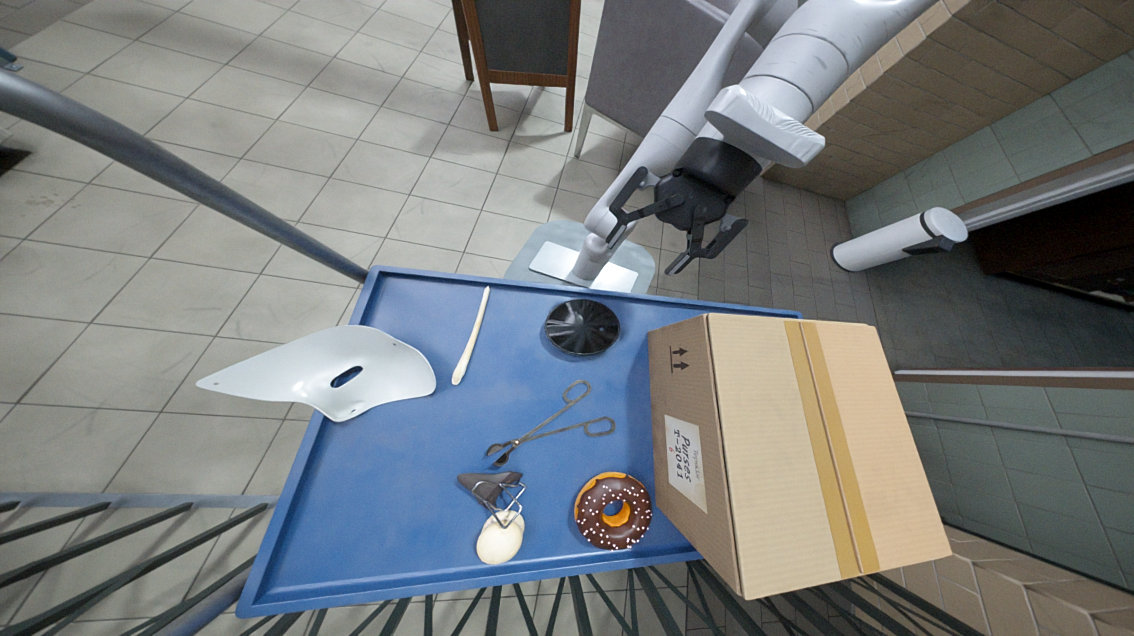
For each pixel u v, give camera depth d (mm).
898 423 299
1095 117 1001
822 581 225
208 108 1022
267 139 1038
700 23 747
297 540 268
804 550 230
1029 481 946
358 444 303
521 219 1193
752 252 1474
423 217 1088
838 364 305
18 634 360
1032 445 957
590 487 321
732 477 235
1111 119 969
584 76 1609
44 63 939
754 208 1596
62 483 654
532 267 801
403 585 268
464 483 289
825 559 232
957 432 1126
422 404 330
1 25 943
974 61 1045
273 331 850
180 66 1047
